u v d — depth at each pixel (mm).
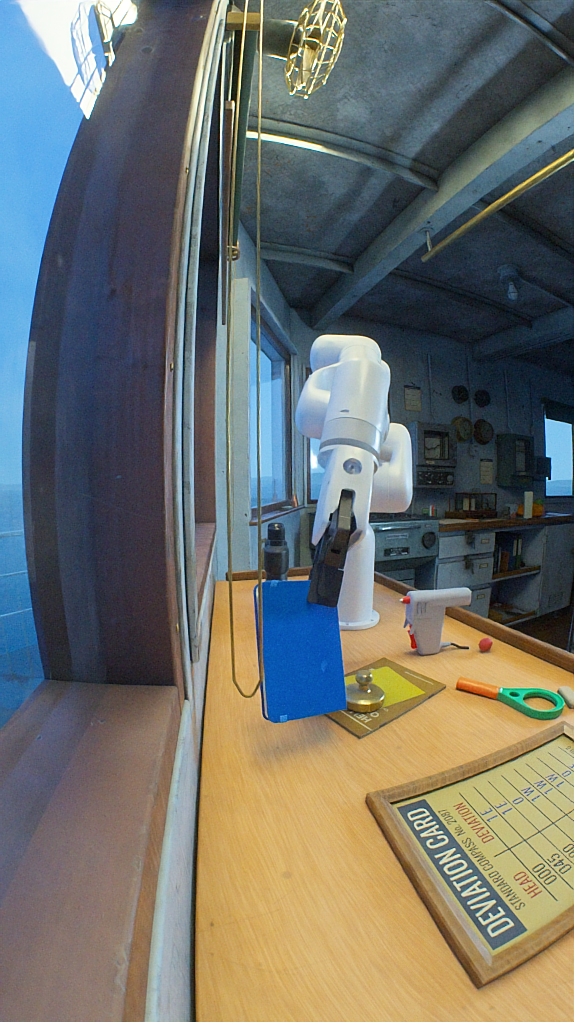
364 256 1647
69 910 61
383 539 1964
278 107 771
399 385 2624
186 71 180
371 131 852
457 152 874
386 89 657
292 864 207
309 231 1504
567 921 94
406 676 491
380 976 104
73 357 195
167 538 210
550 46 285
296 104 757
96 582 205
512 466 2767
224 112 332
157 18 165
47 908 59
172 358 221
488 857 179
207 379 1113
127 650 210
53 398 195
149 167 188
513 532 2865
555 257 1360
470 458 2841
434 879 169
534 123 558
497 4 227
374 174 1076
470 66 489
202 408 1118
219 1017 79
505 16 269
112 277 193
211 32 199
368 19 405
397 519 1977
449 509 2724
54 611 203
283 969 116
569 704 347
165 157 189
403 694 443
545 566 2548
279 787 297
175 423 232
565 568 2638
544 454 3103
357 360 457
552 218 1079
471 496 2866
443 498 2786
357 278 1744
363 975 107
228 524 246
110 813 107
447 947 115
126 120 181
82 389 197
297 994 97
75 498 201
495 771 275
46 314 190
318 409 525
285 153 993
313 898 174
